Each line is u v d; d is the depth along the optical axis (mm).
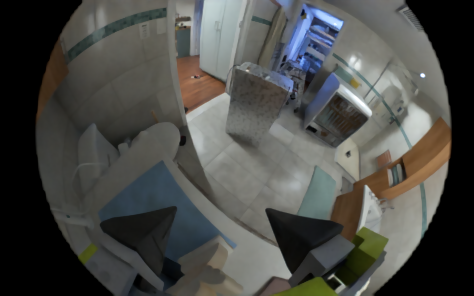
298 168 1340
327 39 2517
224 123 1515
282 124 1739
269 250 199
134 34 318
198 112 1529
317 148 1612
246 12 853
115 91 437
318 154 1547
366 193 683
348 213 744
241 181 1125
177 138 759
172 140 737
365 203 609
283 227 54
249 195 1053
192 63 2427
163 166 276
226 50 1535
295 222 54
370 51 852
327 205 1068
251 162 1273
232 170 1175
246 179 1147
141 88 628
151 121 895
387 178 635
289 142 1558
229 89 1803
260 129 1149
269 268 160
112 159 392
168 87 855
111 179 189
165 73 739
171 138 743
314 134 1682
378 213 515
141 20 283
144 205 195
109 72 324
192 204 241
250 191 1079
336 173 1400
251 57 1567
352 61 1255
